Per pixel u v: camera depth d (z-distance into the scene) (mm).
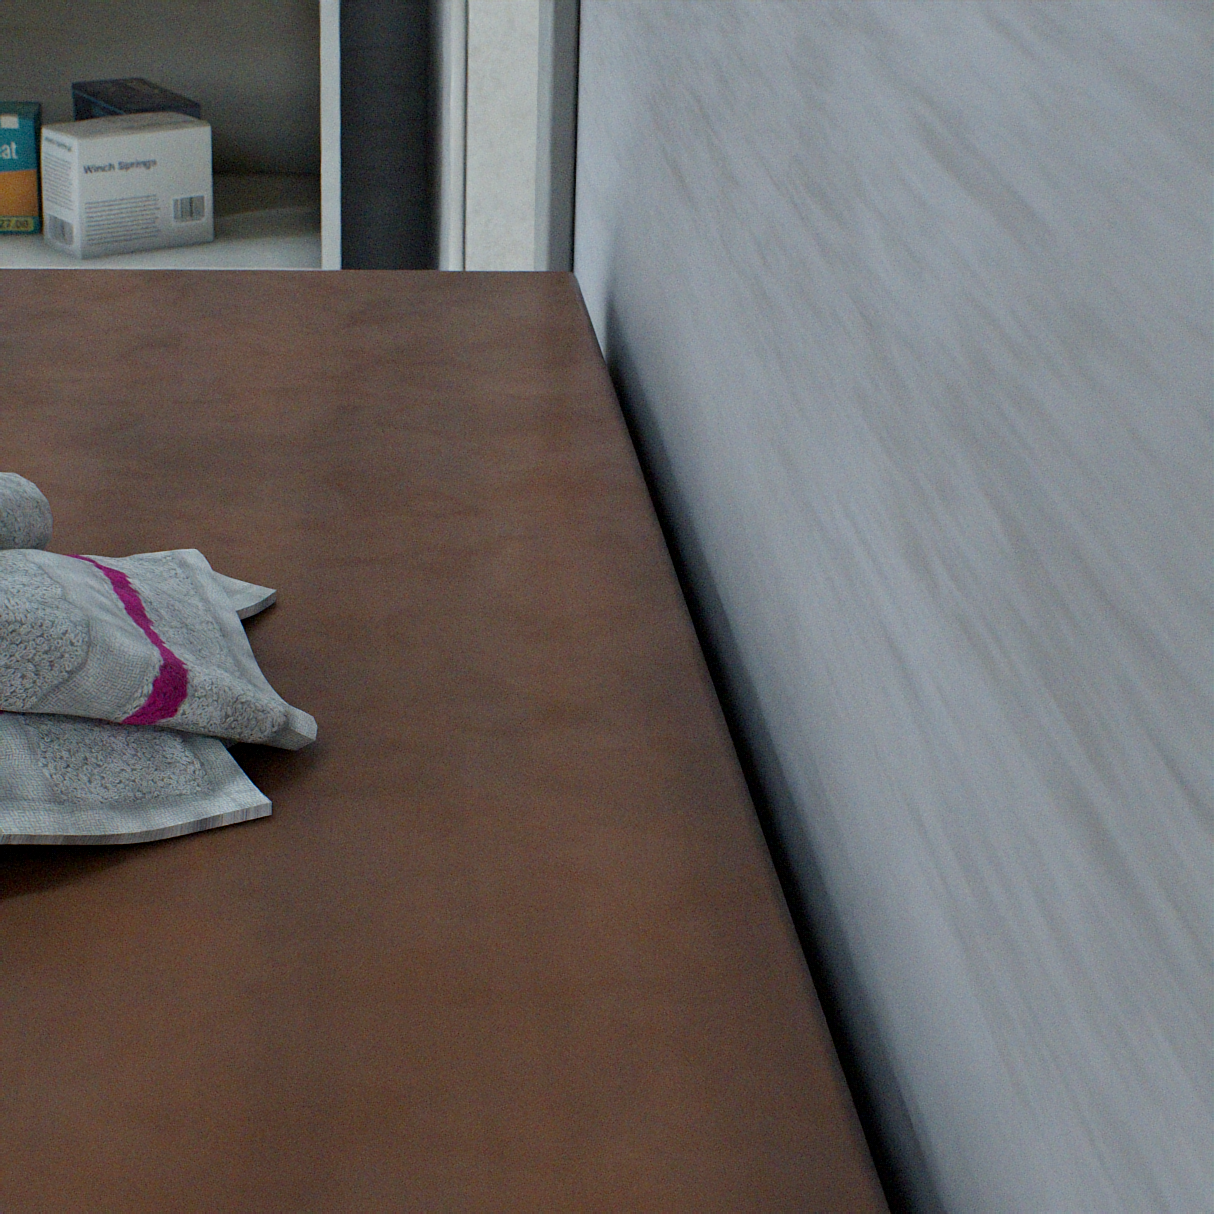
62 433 932
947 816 528
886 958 587
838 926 642
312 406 969
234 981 589
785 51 707
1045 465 454
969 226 507
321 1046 565
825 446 654
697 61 873
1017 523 473
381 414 962
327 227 2721
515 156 2292
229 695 676
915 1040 558
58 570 693
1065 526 442
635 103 1048
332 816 665
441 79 2770
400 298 1105
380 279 1132
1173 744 386
